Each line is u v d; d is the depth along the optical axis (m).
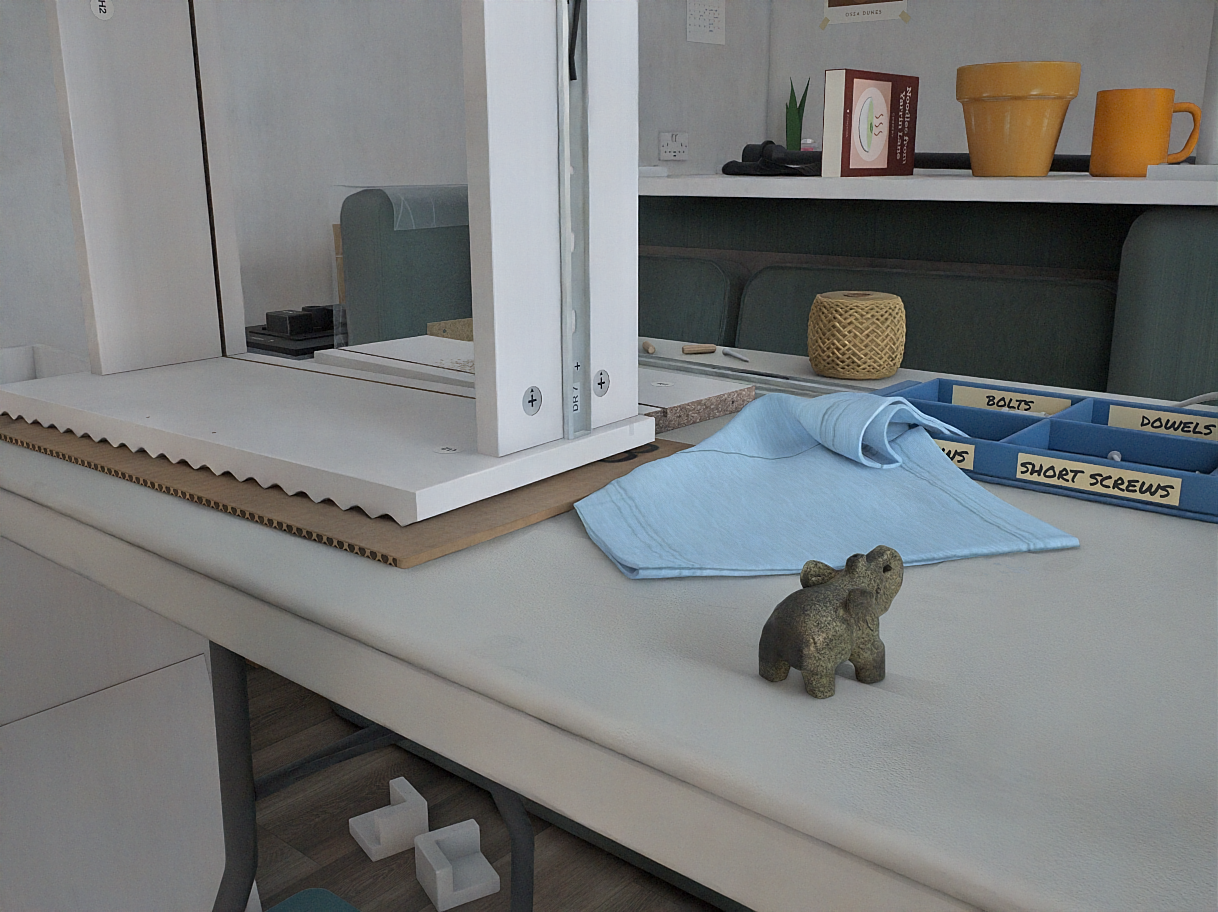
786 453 0.599
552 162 0.537
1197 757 0.310
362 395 0.686
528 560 0.466
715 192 1.372
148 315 0.775
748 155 1.707
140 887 1.242
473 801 1.621
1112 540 0.486
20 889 1.150
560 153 0.539
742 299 1.599
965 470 0.580
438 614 0.411
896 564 0.359
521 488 0.551
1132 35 3.109
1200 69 3.018
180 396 0.686
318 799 1.628
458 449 0.554
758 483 0.545
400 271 1.845
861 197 1.247
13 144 2.052
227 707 0.834
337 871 1.462
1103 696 0.345
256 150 2.429
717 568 0.435
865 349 0.830
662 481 0.536
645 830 0.334
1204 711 0.335
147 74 0.748
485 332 0.527
